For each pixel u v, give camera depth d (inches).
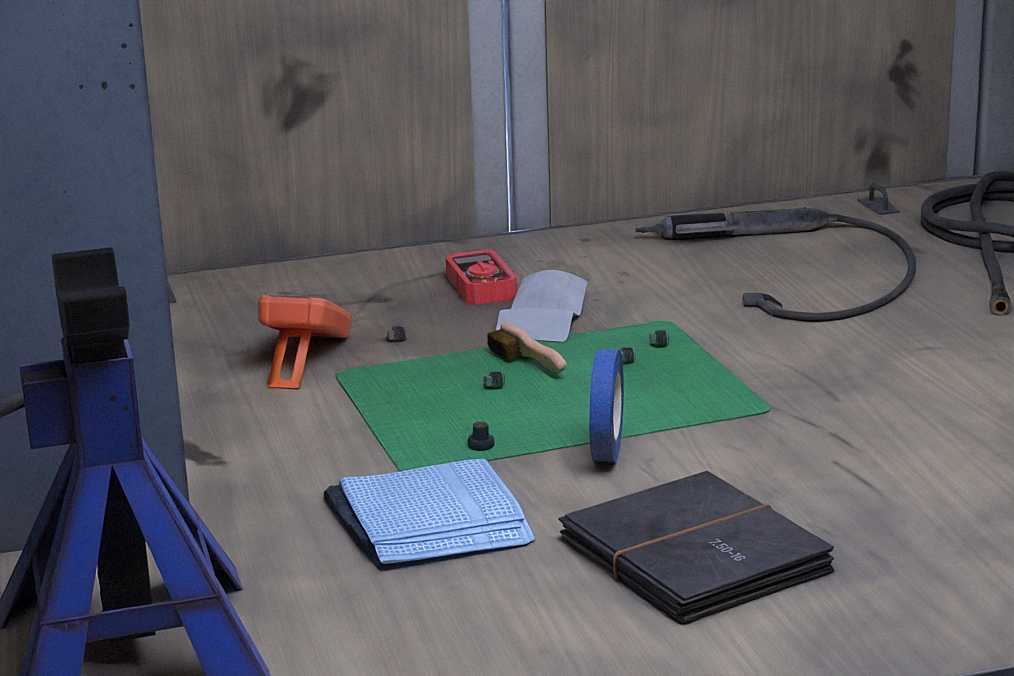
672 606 76.04
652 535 80.11
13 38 75.58
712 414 93.72
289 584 79.73
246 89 113.31
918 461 88.52
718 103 121.80
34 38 75.80
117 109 77.65
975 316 104.55
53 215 78.45
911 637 74.49
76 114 77.28
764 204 123.03
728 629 75.44
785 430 91.99
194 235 115.54
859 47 123.09
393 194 118.05
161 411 82.66
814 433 91.59
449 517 82.59
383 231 118.71
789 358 99.99
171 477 83.84
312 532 83.88
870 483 86.62
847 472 87.70
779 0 120.48
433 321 106.20
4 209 77.82
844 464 88.46
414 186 118.23
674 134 121.72
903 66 124.41
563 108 119.09
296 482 88.41
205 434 93.50
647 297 108.60
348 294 110.42
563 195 121.12
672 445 90.84
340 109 115.28
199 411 96.02
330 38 113.61
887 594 77.55
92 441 70.48
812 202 123.12
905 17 123.23
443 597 78.37
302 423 94.34
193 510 77.57
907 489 85.97
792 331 103.35
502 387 97.45
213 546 77.62
